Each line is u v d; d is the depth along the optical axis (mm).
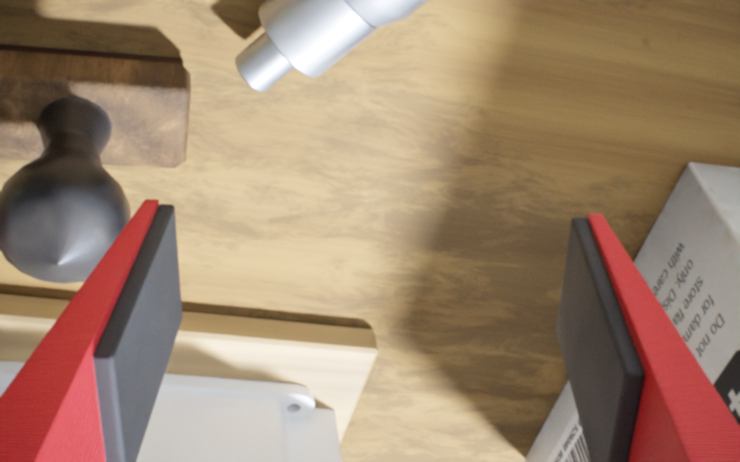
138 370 107
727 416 88
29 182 238
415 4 263
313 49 266
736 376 311
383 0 257
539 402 427
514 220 355
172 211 123
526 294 381
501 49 307
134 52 290
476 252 363
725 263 321
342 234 348
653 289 361
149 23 285
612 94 325
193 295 358
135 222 118
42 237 237
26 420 85
